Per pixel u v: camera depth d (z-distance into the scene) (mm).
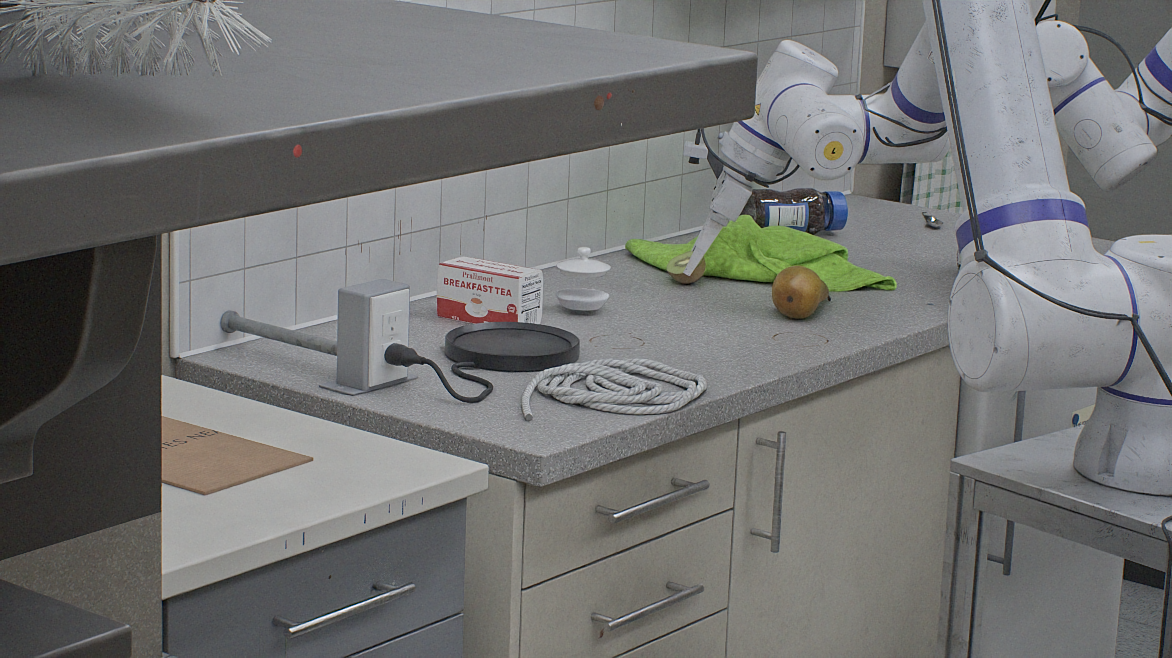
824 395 3677
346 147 959
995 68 3185
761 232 4095
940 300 3960
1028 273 3086
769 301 3911
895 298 3961
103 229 872
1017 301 3059
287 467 3021
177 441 3095
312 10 1236
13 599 1314
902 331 3766
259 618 2845
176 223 898
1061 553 4283
